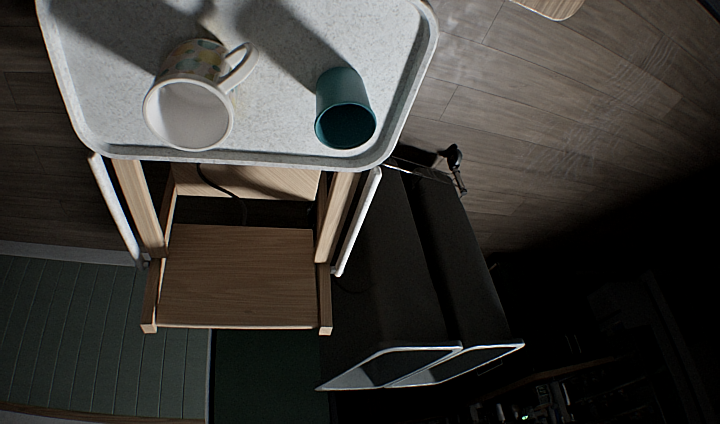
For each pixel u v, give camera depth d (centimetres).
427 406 382.7
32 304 147.5
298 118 43.2
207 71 29.0
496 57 120.0
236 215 173.1
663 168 188.6
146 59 33.1
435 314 100.1
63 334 146.1
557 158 169.7
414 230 118.6
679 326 297.9
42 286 154.6
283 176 78.7
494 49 117.2
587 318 226.3
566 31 112.2
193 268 67.3
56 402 127.2
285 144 46.3
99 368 144.4
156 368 155.0
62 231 161.4
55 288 157.2
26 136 111.7
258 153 46.8
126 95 36.0
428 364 106.6
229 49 34.4
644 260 313.7
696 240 301.2
